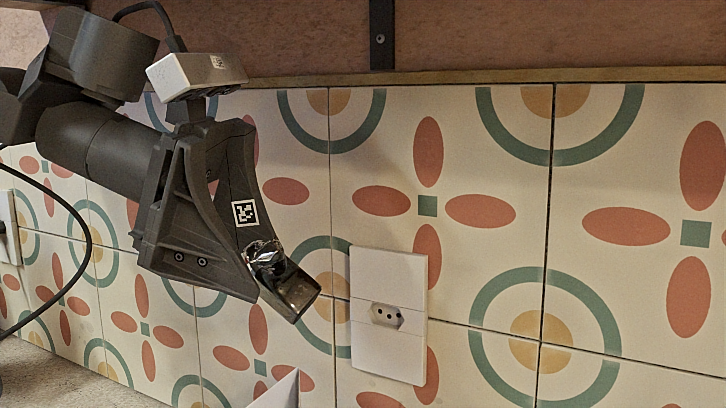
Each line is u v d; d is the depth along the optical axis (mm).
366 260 495
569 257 409
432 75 440
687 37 353
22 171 808
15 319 905
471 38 429
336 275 527
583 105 385
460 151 440
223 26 561
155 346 701
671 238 370
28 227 827
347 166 499
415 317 478
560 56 397
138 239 390
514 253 431
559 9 392
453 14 434
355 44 485
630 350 396
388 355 500
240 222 447
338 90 490
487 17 420
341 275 524
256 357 605
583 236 401
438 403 492
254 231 446
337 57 496
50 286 819
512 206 426
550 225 412
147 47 410
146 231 376
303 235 540
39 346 875
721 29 342
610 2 373
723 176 347
